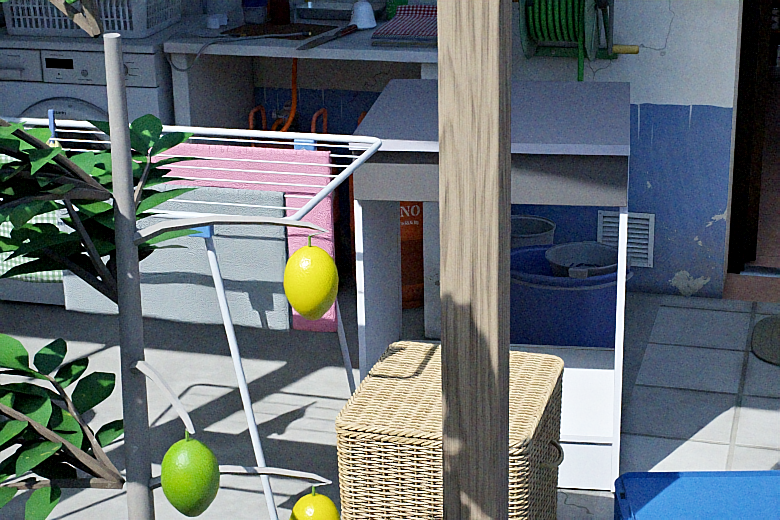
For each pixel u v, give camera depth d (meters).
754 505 2.704
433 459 2.596
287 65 4.710
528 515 2.616
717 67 4.331
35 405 1.612
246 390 2.579
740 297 4.568
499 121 2.077
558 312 4.051
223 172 2.872
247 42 4.161
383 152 3.190
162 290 2.686
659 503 2.719
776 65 7.352
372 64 4.628
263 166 2.846
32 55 4.315
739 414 3.787
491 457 2.253
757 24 4.490
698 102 4.380
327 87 4.696
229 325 2.542
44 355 1.695
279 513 3.352
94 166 1.668
